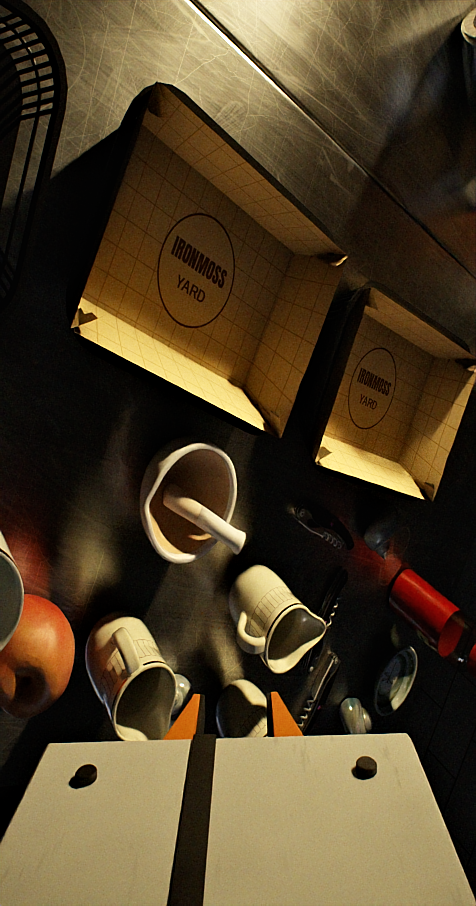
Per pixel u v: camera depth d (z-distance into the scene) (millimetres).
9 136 447
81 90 472
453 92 714
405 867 140
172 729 234
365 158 661
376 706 932
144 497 555
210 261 574
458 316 834
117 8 472
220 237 573
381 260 717
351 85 624
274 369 626
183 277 563
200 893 133
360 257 695
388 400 784
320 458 654
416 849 145
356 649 901
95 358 537
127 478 589
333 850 145
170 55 506
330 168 636
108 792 164
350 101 628
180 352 582
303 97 593
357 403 752
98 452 563
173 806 159
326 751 179
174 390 537
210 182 552
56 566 568
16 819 155
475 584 1322
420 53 668
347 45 608
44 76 425
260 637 635
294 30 568
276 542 737
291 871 139
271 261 617
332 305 686
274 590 664
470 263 819
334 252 603
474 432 936
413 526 904
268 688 802
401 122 678
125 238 518
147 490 554
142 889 135
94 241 492
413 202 723
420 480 818
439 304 803
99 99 481
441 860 142
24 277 437
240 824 153
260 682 789
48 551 559
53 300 502
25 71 434
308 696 860
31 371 506
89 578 593
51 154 426
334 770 171
